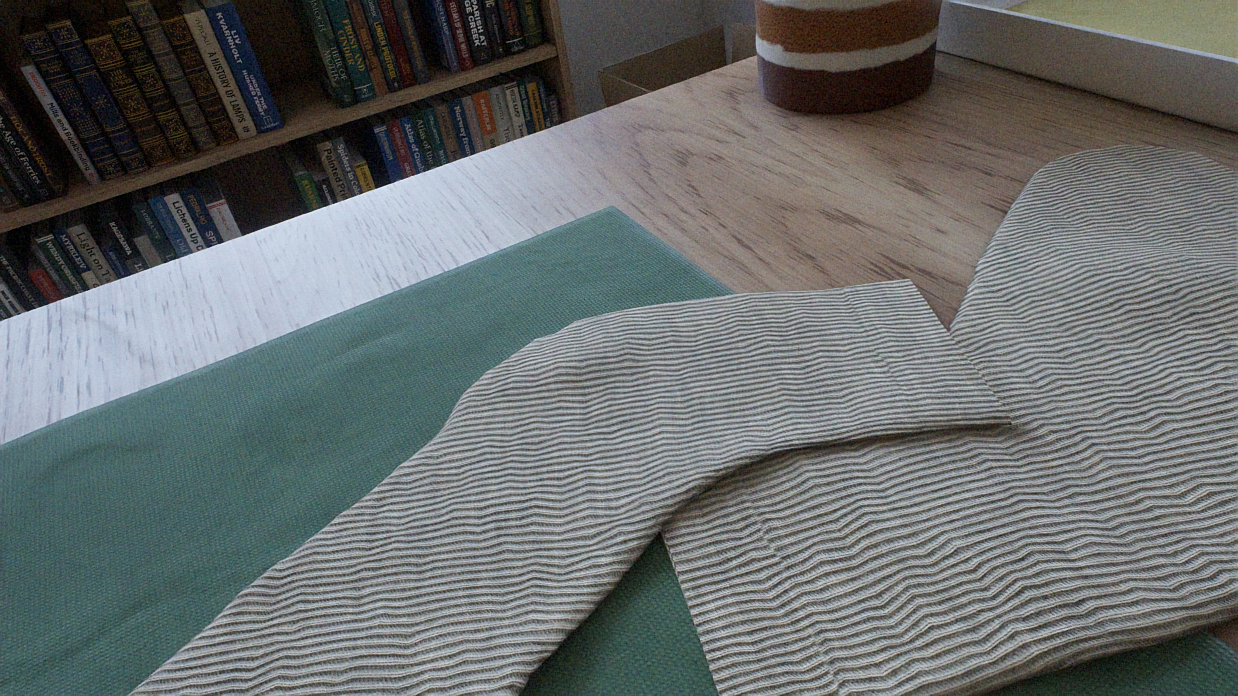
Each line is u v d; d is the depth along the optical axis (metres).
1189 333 0.223
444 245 0.326
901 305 0.249
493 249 0.318
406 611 0.183
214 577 0.202
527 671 0.165
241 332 0.294
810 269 0.278
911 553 0.174
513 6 1.542
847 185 0.321
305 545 0.203
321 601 0.189
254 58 1.365
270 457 0.234
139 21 1.260
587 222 0.319
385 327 0.278
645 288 0.277
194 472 0.233
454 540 0.198
